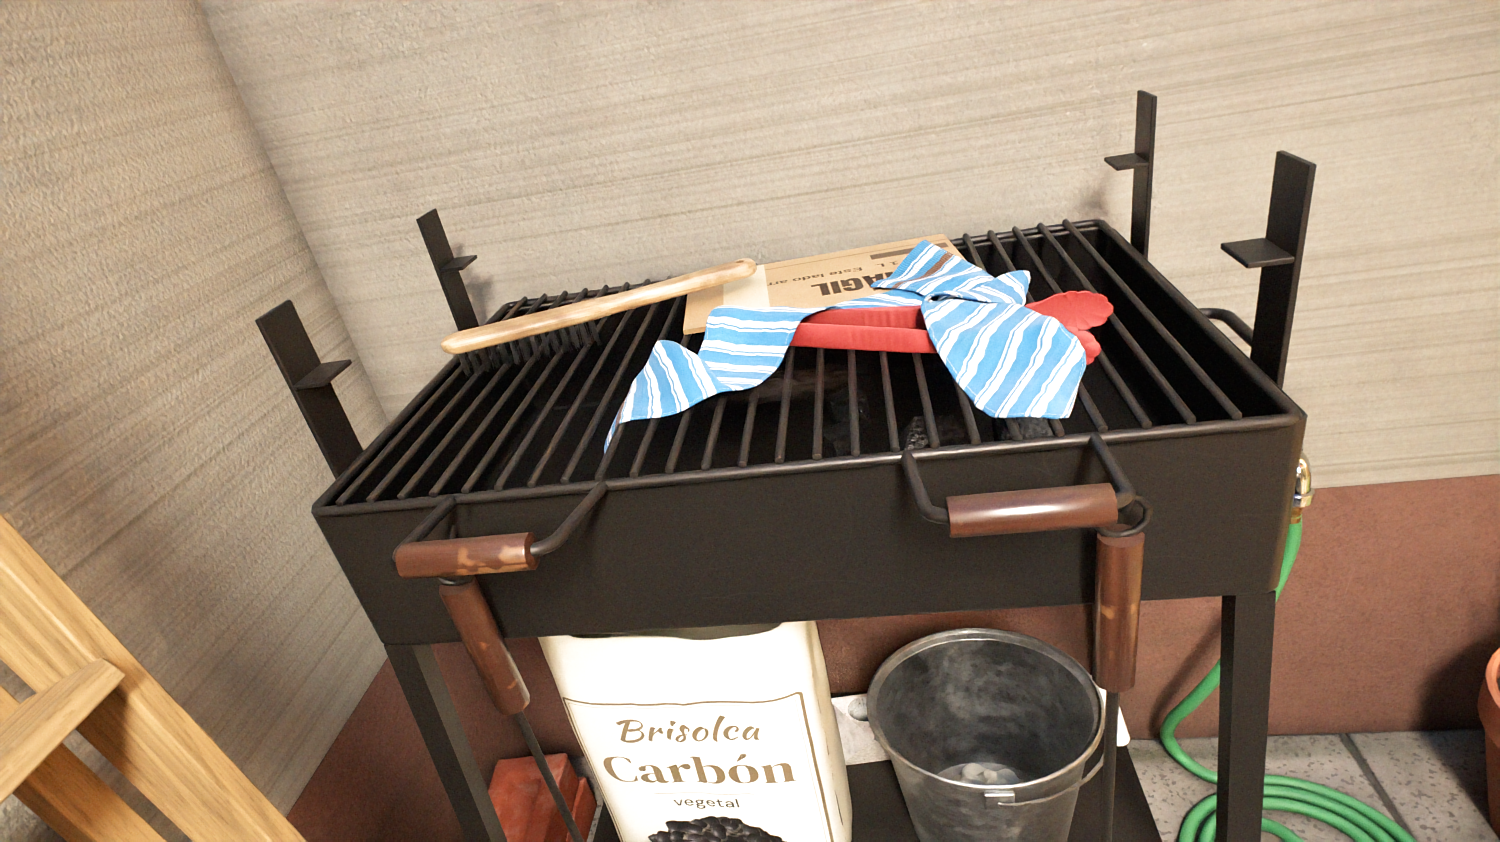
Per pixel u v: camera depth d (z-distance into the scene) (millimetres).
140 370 718
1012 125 808
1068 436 486
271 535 847
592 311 726
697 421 888
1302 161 456
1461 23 727
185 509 748
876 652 1182
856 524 542
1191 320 597
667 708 808
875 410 838
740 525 552
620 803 904
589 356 941
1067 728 918
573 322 726
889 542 546
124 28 741
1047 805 819
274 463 863
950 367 561
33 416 623
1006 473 510
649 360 633
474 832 758
